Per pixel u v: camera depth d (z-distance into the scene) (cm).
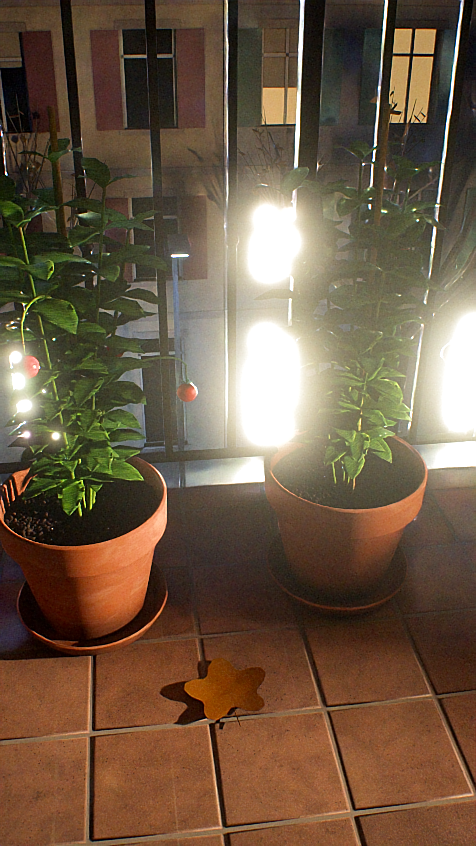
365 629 118.1
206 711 104.0
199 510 144.0
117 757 98.7
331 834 89.7
